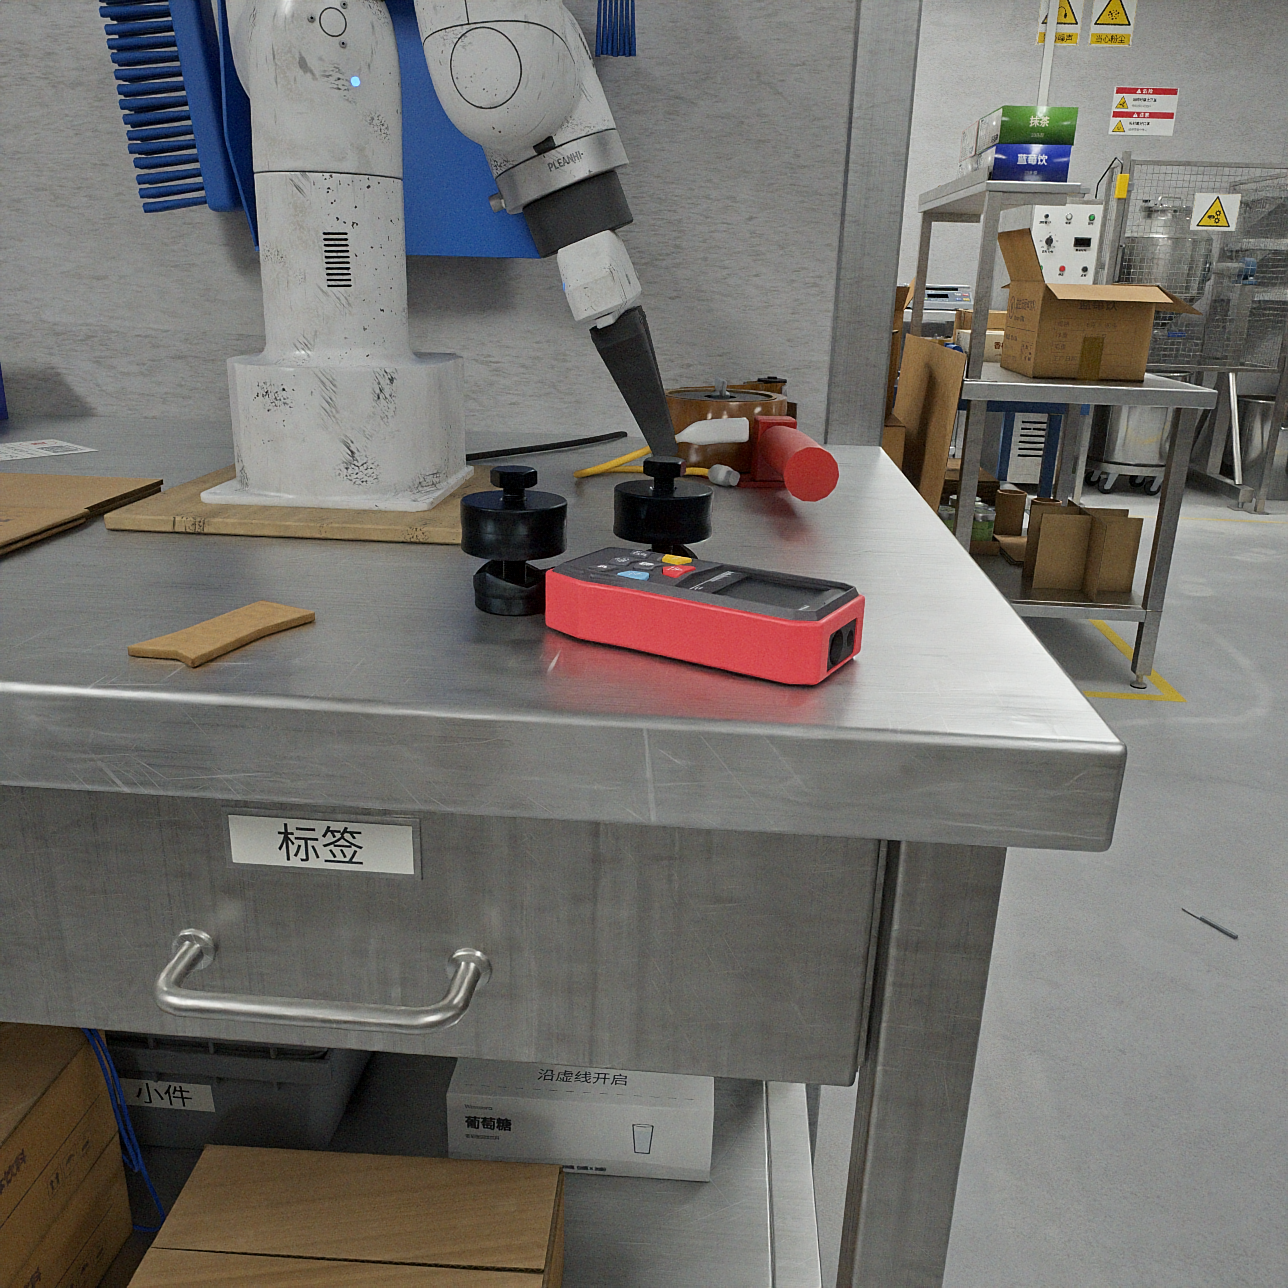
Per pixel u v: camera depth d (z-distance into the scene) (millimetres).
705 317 951
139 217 961
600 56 841
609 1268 879
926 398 2962
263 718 378
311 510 615
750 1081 1088
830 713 376
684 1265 883
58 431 924
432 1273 747
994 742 361
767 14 876
